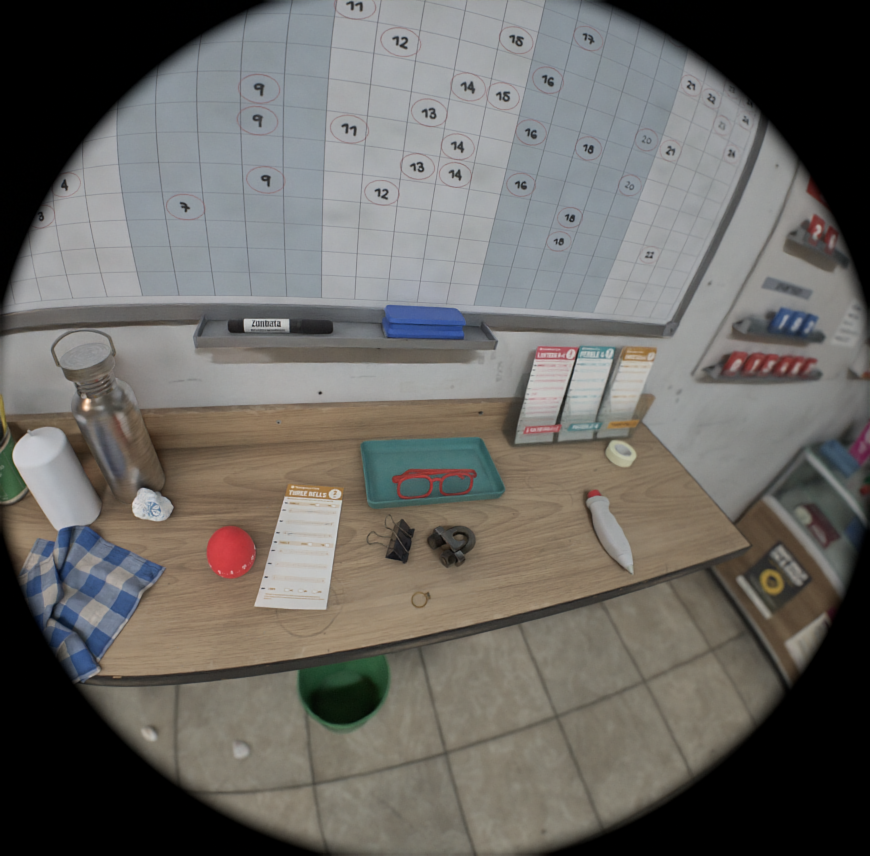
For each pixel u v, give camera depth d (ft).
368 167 1.363
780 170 1.810
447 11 1.086
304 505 1.795
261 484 1.846
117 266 1.318
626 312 2.137
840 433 4.674
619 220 1.757
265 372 1.849
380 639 1.400
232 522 1.660
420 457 2.161
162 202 1.238
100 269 1.303
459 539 1.802
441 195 1.496
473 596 1.596
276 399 1.963
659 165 1.618
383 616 1.470
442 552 1.655
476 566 1.708
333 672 3.938
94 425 1.322
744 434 3.642
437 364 2.092
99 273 1.310
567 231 1.731
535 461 2.315
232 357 1.752
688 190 1.733
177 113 1.078
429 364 2.078
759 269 2.221
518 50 1.214
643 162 1.594
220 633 1.303
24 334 1.374
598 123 1.445
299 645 1.330
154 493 1.563
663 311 2.206
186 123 1.107
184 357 1.684
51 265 1.222
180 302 1.479
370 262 1.596
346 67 1.138
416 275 1.686
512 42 1.191
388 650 1.427
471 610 1.547
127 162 1.117
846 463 4.171
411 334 1.660
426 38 1.133
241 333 1.520
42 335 1.411
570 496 2.139
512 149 1.444
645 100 1.414
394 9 1.049
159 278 1.397
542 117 1.388
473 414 2.330
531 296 1.910
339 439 2.176
